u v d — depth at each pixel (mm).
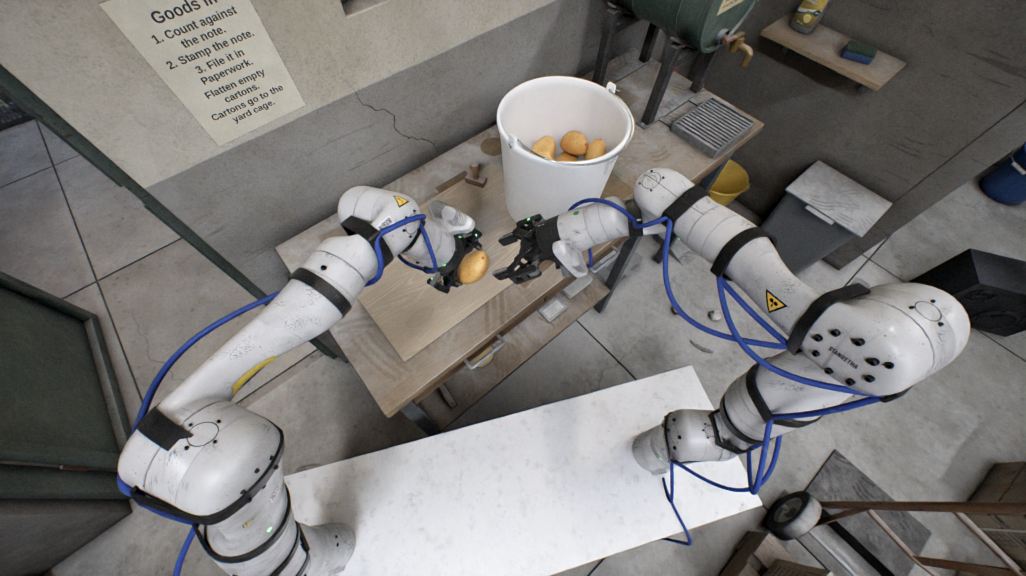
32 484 1201
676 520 916
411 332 939
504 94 1267
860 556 1437
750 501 935
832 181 1725
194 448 328
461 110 1194
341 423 1663
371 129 1034
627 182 1178
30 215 2207
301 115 890
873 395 386
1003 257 1716
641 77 1428
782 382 502
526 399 1712
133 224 2177
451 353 916
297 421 1666
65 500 1300
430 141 1198
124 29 618
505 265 1031
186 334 1859
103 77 640
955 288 1750
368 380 885
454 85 1112
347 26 826
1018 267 1691
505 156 924
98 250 2092
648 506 929
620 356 1808
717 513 923
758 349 1825
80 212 2218
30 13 549
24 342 1475
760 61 1767
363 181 1135
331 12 789
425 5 903
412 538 898
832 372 391
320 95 887
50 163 2404
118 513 1449
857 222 1614
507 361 1540
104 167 765
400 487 949
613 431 1012
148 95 692
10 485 1144
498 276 752
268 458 364
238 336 391
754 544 1379
